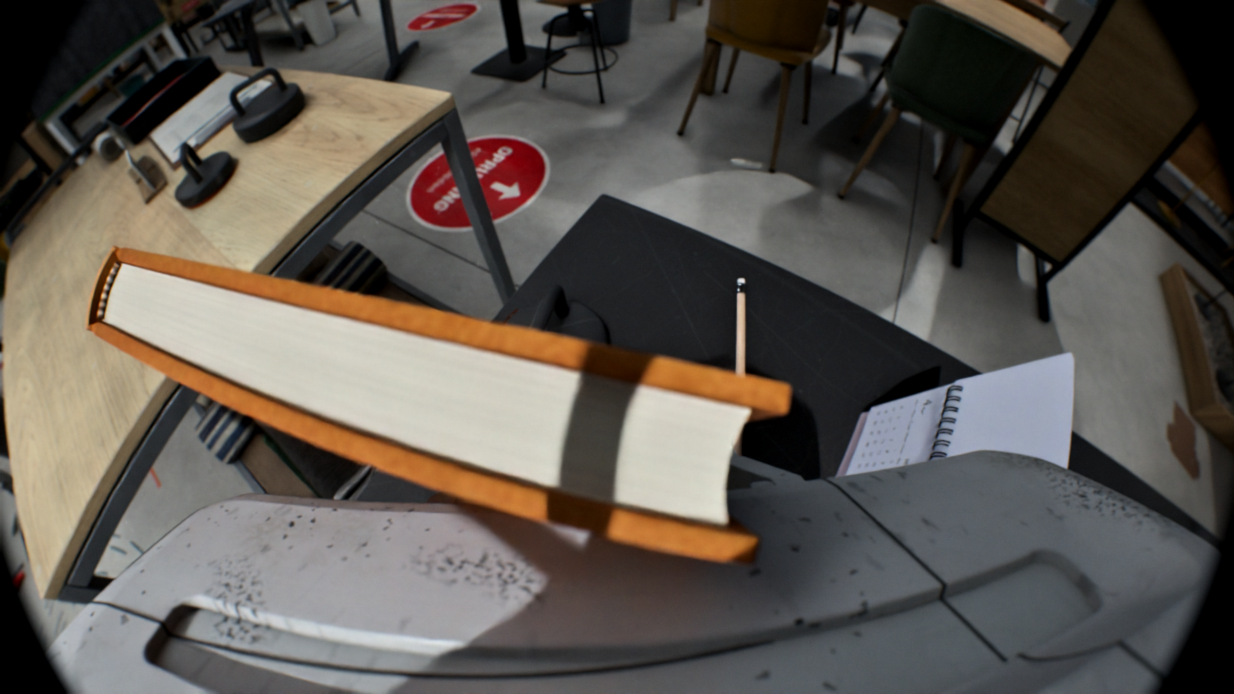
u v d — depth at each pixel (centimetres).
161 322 5.5
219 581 5.1
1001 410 19.1
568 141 169.6
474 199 56.7
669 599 5.4
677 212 148.0
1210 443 92.2
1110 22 55.1
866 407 33.3
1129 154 75.4
